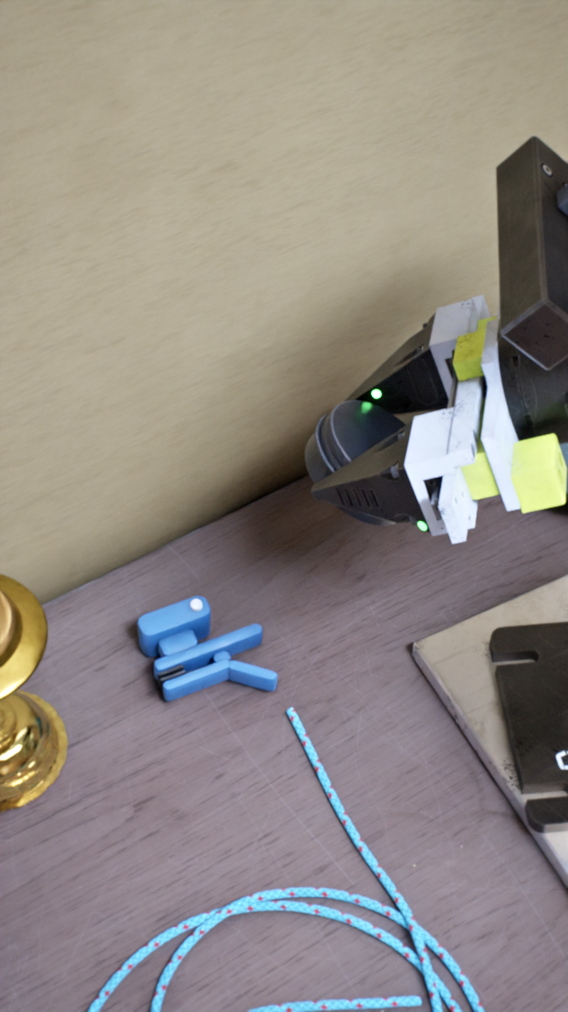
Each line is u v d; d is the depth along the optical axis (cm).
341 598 88.0
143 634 82.9
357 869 76.8
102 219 70.0
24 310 71.3
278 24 67.8
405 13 71.9
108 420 80.5
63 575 88.0
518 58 79.0
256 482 92.8
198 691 83.8
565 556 90.1
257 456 90.9
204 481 89.6
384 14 71.2
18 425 76.7
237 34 66.9
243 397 86.0
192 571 89.3
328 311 84.9
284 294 81.6
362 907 75.4
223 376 83.6
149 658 85.2
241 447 89.3
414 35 73.3
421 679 84.3
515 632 83.4
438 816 78.8
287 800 79.4
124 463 83.9
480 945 74.1
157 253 73.7
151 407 81.8
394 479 64.6
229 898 75.7
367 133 76.4
